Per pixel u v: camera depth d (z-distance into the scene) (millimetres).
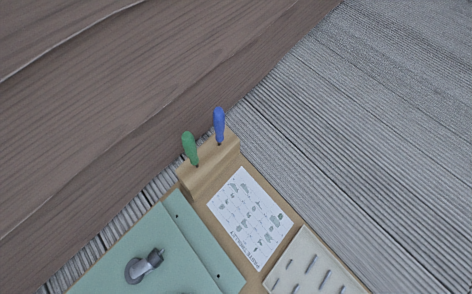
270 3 616
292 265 547
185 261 510
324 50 921
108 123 429
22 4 255
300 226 593
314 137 730
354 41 951
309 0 794
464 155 697
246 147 714
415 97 804
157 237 534
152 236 535
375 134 736
